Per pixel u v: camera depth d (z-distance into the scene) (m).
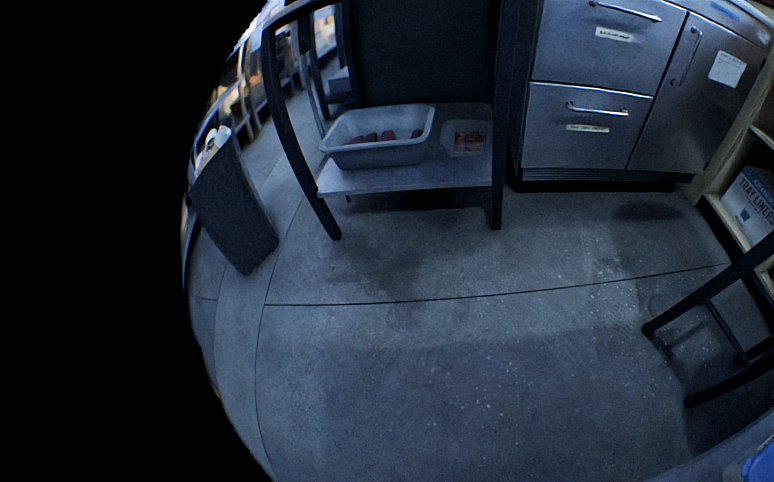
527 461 0.529
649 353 0.757
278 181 0.924
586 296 0.851
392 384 0.583
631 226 1.087
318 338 0.598
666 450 0.574
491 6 0.788
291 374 0.505
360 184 0.702
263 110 1.360
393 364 0.616
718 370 0.741
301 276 0.696
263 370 0.468
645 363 0.735
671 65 0.680
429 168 0.788
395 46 0.848
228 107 0.908
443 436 0.532
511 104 1.013
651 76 0.704
